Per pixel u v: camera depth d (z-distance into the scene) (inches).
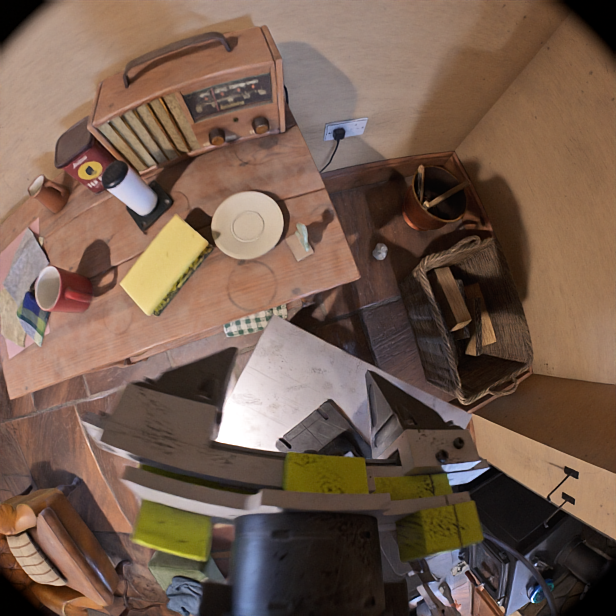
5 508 20.12
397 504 3.32
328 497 2.92
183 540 2.89
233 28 12.79
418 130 34.06
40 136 12.94
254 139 18.06
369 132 32.67
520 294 39.37
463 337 38.46
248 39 11.06
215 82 11.50
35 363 16.12
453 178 39.95
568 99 15.61
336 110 26.65
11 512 20.89
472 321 39.77
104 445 2.98
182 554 2.70
